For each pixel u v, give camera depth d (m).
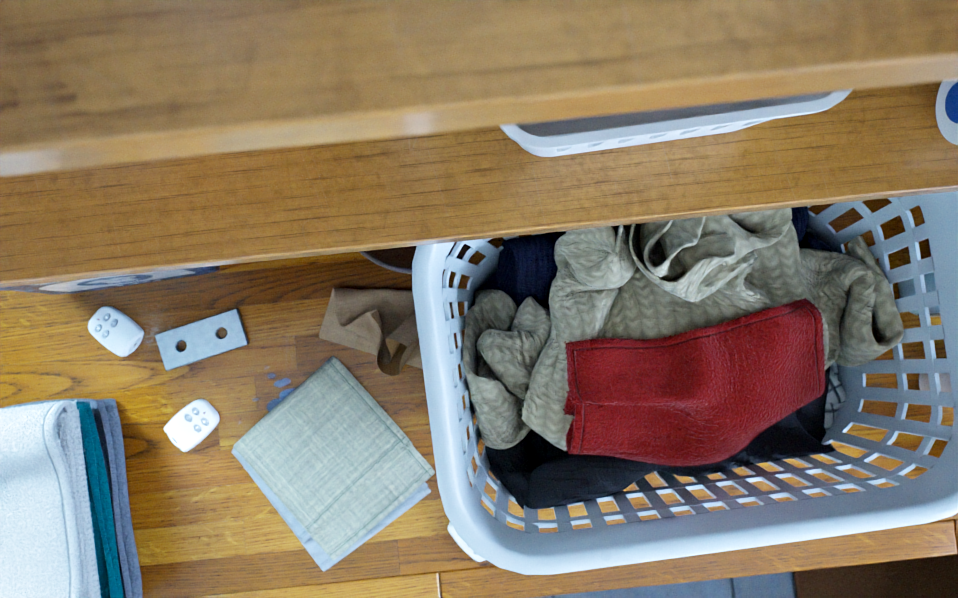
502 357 0.849
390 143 0.546
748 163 0.544
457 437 0.768
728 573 0.980
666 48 0.224
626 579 0.980
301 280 0.994
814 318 0.816
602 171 0.545
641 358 0.812
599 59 0.224
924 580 1.870
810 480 0.828
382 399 0.989
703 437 0.816
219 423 0.988
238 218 0.545
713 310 0.830
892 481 0.795
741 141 0.545
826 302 0.900
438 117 0.232
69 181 0.546
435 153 0.545
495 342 0.858
